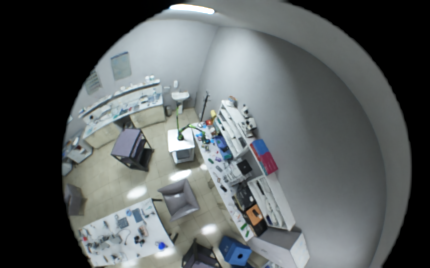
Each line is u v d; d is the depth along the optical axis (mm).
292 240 1163
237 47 837
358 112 311
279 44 463
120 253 535
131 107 1342
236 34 648
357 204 478
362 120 306
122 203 1366
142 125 2023
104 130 975
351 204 543
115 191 1323
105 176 1198
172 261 1479
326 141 684
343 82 290
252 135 1403
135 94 1305
